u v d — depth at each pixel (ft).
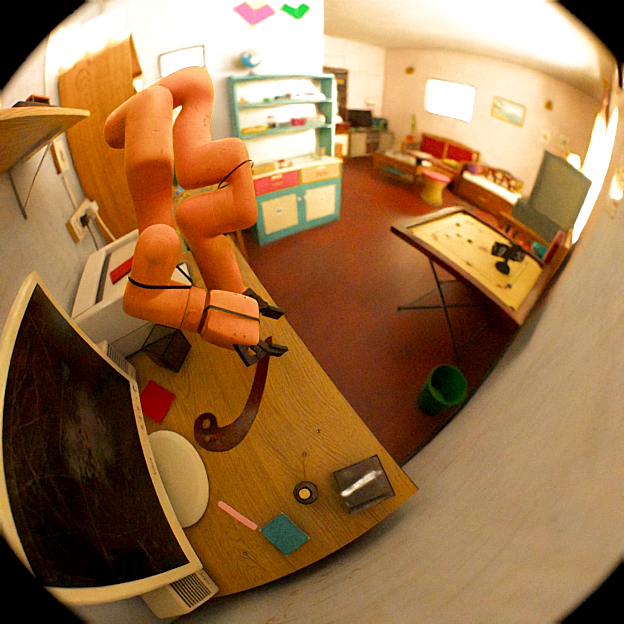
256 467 1.233
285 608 0.487
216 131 4.675
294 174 5.803
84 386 0.671
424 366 4.341
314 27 3.351
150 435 1.256
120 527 0.387
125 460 0.700
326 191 6.756
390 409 3.819
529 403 1.028
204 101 1.016
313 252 6.645
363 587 0.495
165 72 2.698
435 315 5.173
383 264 6.328
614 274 0.671
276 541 0.900
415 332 4.869
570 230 3.585
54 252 1.166
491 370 3.846
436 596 0.256
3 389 0.192
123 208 2.387
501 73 5.282
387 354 4.535
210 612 0.479
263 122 5.124
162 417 1.362
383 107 12.901
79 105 0.969
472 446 1.351
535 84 4.210
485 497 0.616
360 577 0.593
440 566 0.392
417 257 6.596
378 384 4.133
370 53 9.212
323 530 0.989
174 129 1.060
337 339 4.768
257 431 1.386
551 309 2.307
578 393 0.552
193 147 1.130
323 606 0.439
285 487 1.161
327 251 6.678
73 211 1.582
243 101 4.391
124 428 0.843
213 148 1.167
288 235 7.252
